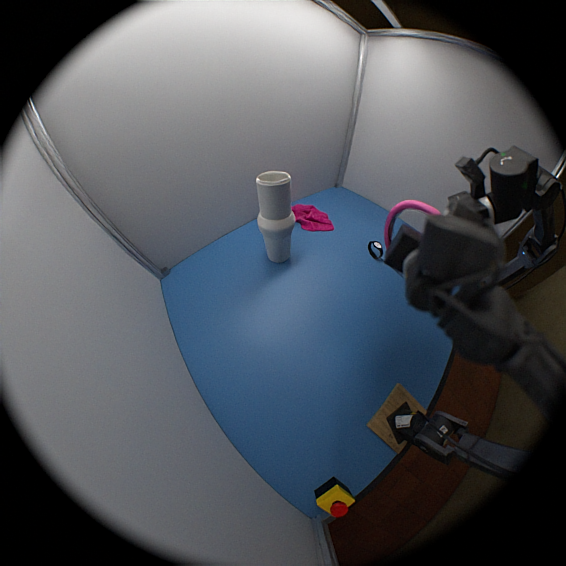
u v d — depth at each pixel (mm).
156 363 232
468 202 118
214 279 496
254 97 278
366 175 719
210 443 178
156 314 352
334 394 293
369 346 354
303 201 775
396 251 180
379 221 677
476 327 61
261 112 331
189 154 312
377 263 518
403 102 294
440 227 80
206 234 560
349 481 146
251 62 178
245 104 285
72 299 103
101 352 120
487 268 52
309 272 502
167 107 178
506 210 66
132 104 117
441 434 88
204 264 536
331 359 345
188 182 372
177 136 252
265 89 269
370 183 733
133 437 76
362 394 284
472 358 63
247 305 440
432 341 331
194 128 265
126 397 114
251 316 420
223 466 144
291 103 348
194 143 297
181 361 325
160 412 151
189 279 499
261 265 524
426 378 272
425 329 358
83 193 150
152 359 229
